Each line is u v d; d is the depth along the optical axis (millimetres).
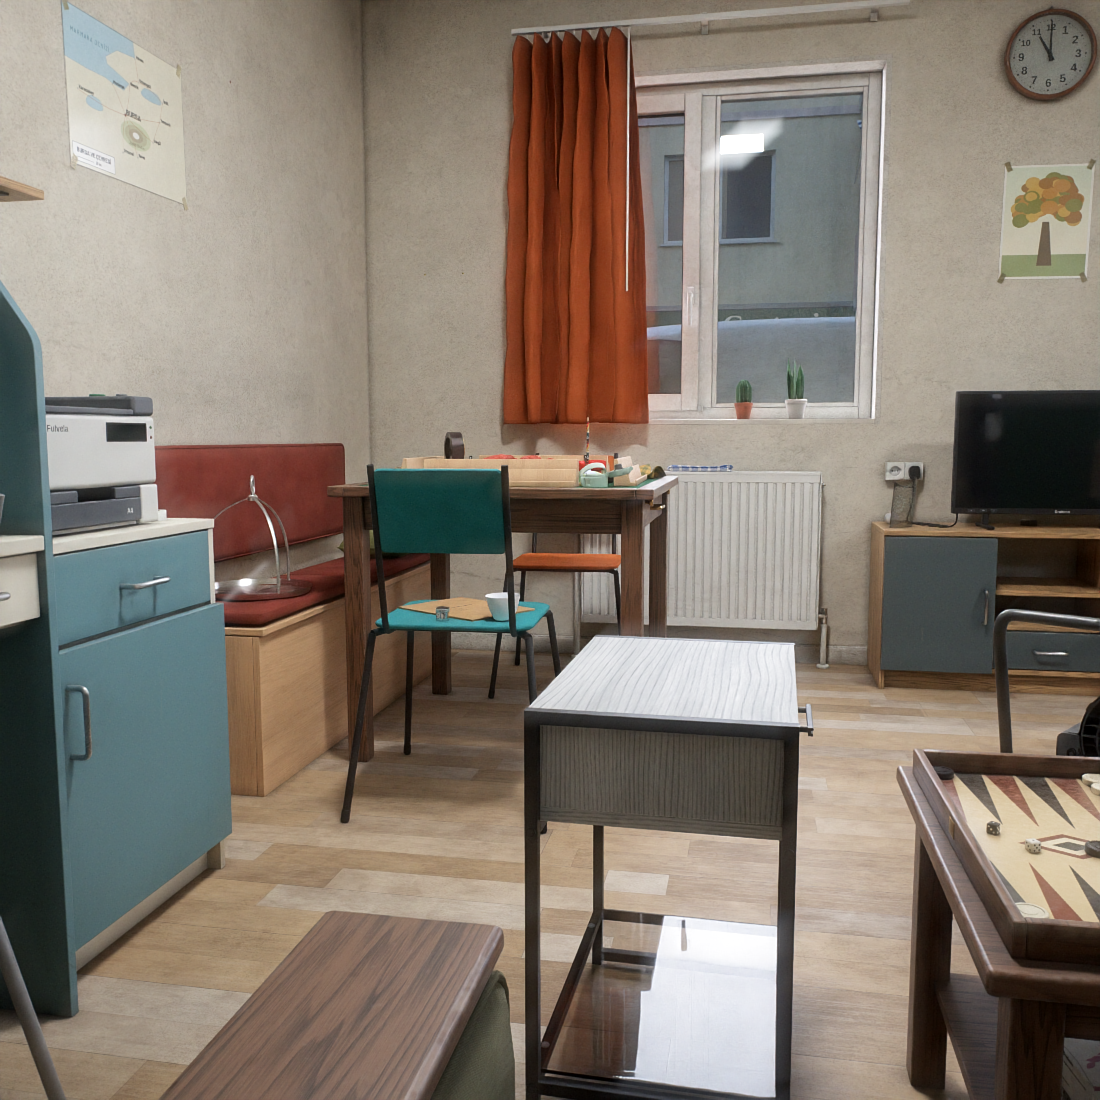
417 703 3387
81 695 1607
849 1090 1378
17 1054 1460
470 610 2519
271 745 2538
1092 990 846
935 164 3720
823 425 3895
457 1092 470
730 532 3882
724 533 3883
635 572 2570
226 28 3038
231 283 3098
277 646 2559
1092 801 1238
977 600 3462
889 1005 1584
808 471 3888
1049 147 3642
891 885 2008
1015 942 879
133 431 1826
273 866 2100
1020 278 3705
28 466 1464
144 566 1798
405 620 2406
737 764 1161
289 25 3444
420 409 4196
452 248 4098
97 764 1650
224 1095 413
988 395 3541
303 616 2677
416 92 4058
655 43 3862
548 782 1214
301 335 3584
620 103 3774
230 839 2242
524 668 3899
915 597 3500
